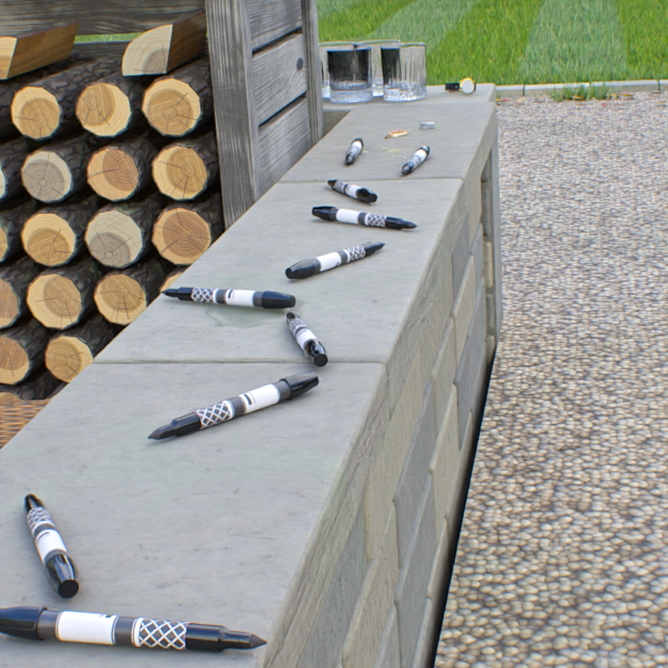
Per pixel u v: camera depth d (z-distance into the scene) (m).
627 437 2.115
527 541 1.800
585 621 1.596
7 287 2.135
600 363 2.447
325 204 1.688
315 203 1.697
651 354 2.476
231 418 0.998
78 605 0.746
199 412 0.981
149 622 0.694
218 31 1.893
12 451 0.969
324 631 0.997
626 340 2.561
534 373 2.420
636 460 2.029
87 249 2.241
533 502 1.913
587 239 3.304
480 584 1.697
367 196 1.659
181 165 2.026
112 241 2.080
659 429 2.137
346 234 1.530
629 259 3.106
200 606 0.736
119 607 0.741
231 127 1.931
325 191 1.763
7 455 0.962
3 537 0.834
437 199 1.674
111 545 0.814
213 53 1.903
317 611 0.820
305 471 0.902
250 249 1.492
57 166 2.064
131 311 2.116
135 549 0.807
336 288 1.320
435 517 1.712
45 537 0.795
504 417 2.228
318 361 1.081
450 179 1.785
